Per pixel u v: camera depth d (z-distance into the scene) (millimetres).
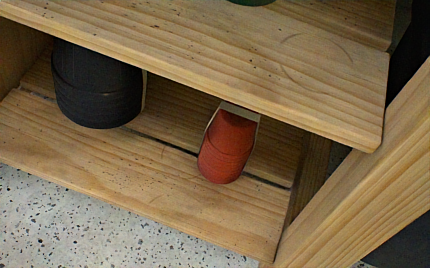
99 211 797
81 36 404
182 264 770
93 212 794
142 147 727
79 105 683
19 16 409
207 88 405
